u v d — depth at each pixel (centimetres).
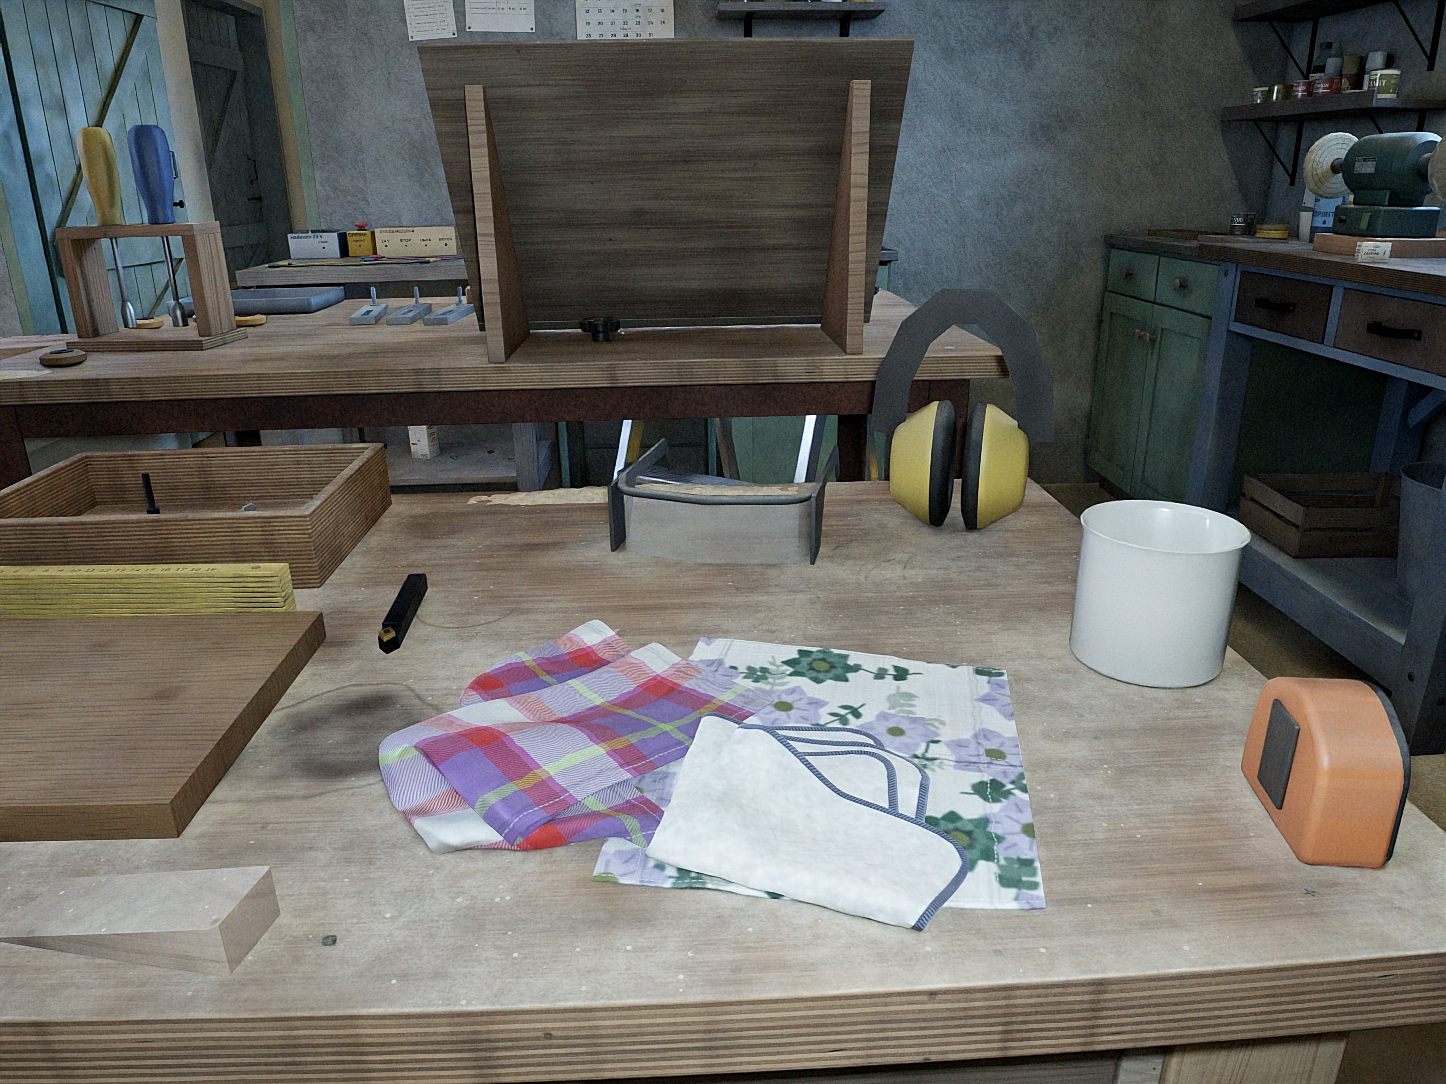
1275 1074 41.6
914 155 320.3
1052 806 43.2
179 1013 32.7
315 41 300.0
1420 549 202.7
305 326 121.0
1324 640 214.0
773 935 36.1
